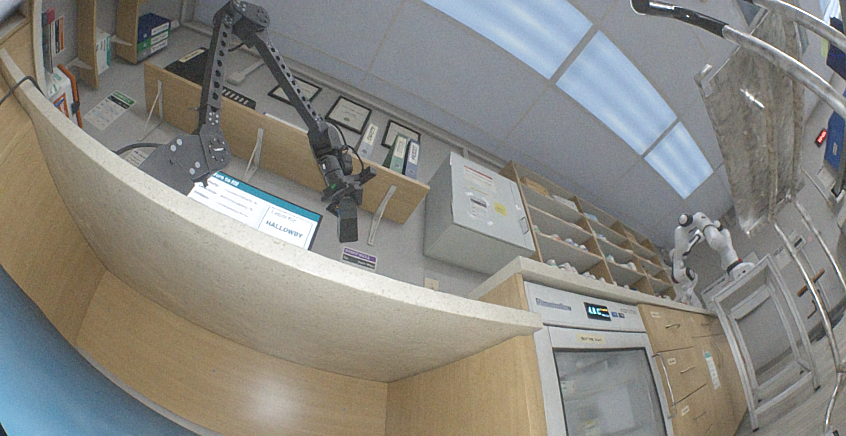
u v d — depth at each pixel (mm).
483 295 672
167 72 778
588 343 557
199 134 356
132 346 375
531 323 410
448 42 1812
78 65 521
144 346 405
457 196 1251
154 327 463
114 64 822
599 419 412
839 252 1016
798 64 152
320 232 1071
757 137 386
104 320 344
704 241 3334
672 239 3440
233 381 523
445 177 1411
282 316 397
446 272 1274
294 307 365
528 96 2074
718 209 3062
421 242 1326
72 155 168
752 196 511
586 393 454
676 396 533
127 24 755
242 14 484
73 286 261
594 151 2405
